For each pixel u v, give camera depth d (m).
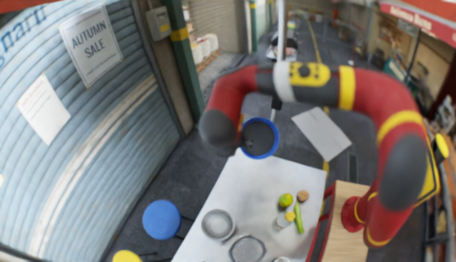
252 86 0.358
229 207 0.695
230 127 0.361
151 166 1.850
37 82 0.476
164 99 1.781
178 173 1.943
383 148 0.129
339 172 1.588
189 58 1.641
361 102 0.199
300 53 3.916
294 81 0.276
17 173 0.355
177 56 1.615
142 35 1.177
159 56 1.437
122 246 1.297
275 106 0.961
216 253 0.551
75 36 0.636
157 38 1.243
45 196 0.598
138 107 1.462
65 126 0.795
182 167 1.996
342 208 0.553
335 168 1.638
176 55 1.609
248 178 0.782
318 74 0.241
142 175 1.728
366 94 0.185
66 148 0.815
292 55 1.915
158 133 1.847
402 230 0.619
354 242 0.412
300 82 0.268
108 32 0.881
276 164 0.809
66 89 0.729
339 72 0.219
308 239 0.516
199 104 2.115
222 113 0.359
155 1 1.085
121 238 1.370
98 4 0.664
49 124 0.645
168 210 0.992
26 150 0.457
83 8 0.573
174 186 1.827
